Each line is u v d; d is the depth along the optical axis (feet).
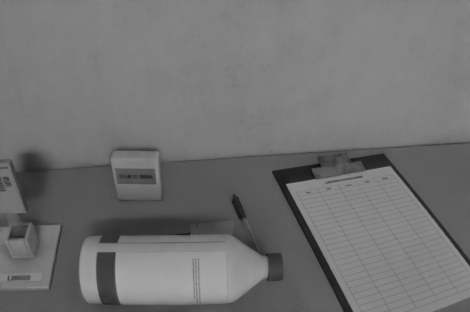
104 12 1.958
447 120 2.685
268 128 2.517
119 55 2.106
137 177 2.121
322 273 1.882
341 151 2.638
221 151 2.566
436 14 2.206
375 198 2.274
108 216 2.124
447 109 2.628
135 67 2.161
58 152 2.393
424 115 2.630
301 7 2.095
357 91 2.449
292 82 2.354
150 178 2.127
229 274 1.578
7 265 1.791
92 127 2.332
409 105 2.564
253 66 2.261
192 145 2.509
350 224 2.114
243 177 2.409
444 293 1.763
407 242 2.016
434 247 1.988
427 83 2.483
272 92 2.374
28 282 1.728
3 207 1.688
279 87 2.362
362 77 2.396
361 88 2.440
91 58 2.089
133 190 2.174
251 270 1.637
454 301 1.725
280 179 2.389
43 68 2.072
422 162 2.574
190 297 1.589
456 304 1.727
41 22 1.926
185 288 1.568
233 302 1.749
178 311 1.702
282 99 2.411
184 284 1.564
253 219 2.148
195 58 2.184
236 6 2.047
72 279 1.795
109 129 2.358
